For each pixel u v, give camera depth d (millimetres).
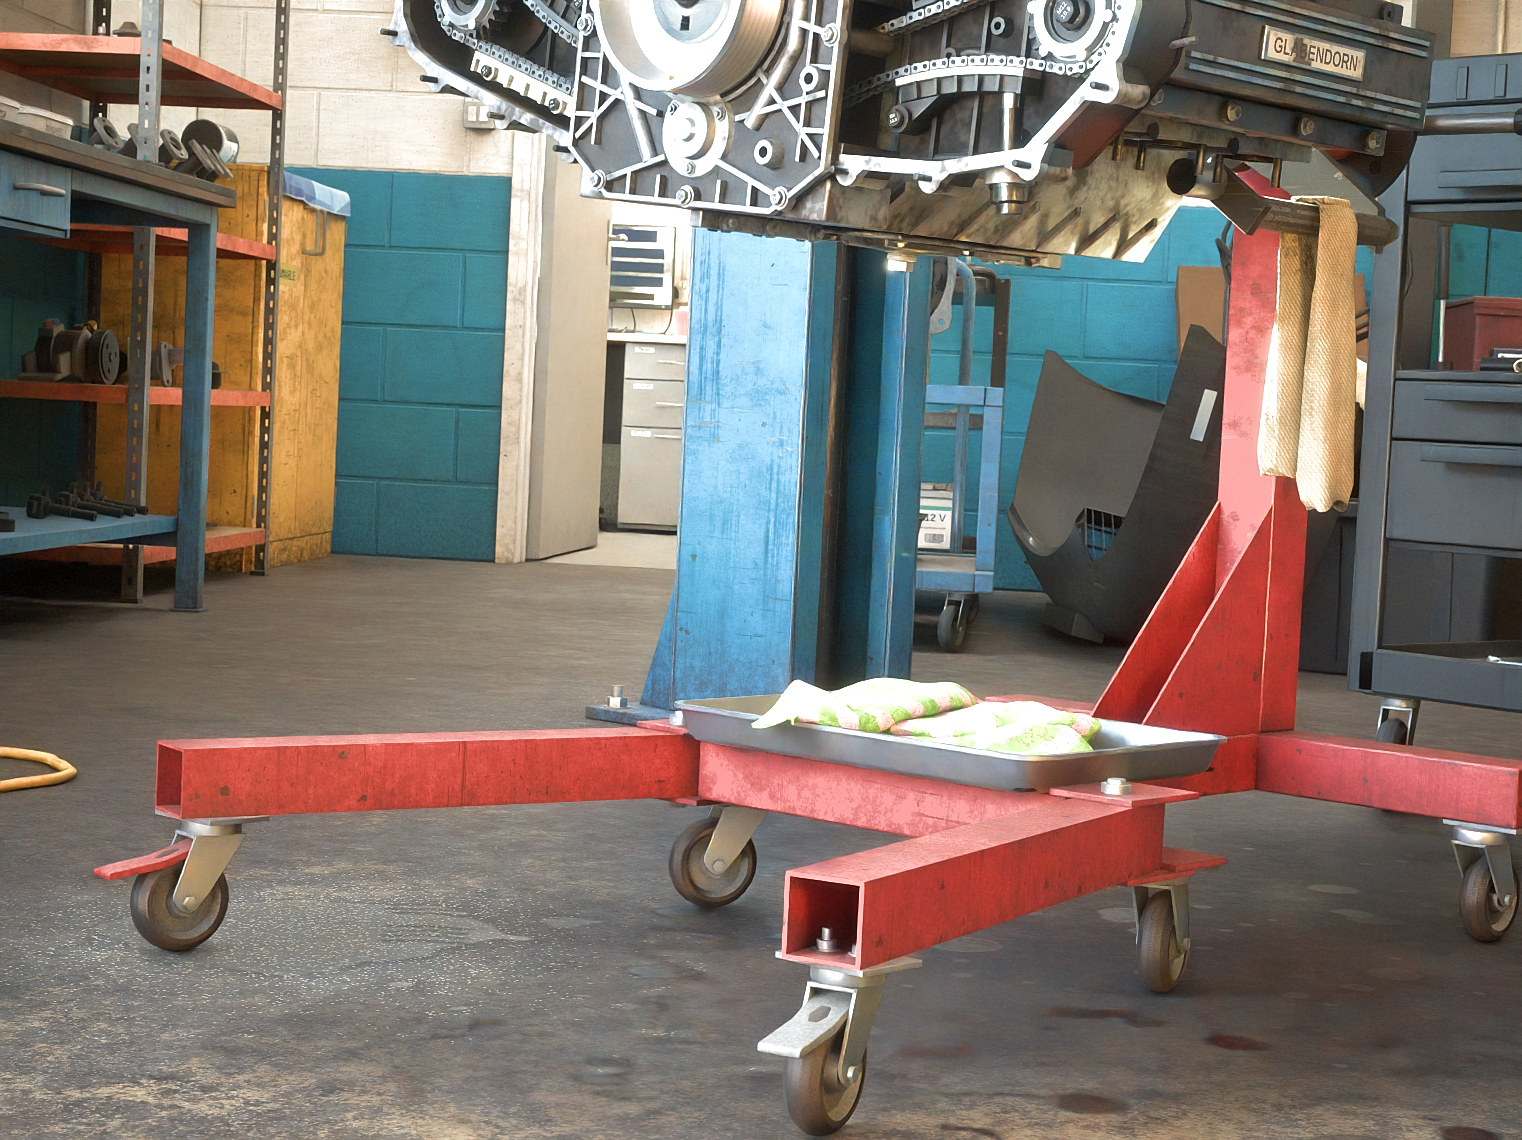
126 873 2344
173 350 6741
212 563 7171
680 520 4245
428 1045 2095
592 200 8763
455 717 4211
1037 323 7925
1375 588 3667
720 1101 1970
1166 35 2034
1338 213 2588
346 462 8113
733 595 4175
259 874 2786
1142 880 2303
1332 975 2541
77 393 6002
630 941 2536
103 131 5963
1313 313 2591
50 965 2311
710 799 2623
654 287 10728
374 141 8053
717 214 2297
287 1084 1958
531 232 8044
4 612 5639
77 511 5505
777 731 2506
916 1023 2254
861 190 2218
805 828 3272
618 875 2885
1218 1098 2052
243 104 7042
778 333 4110
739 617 4167
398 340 8080
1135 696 2835
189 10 7964
